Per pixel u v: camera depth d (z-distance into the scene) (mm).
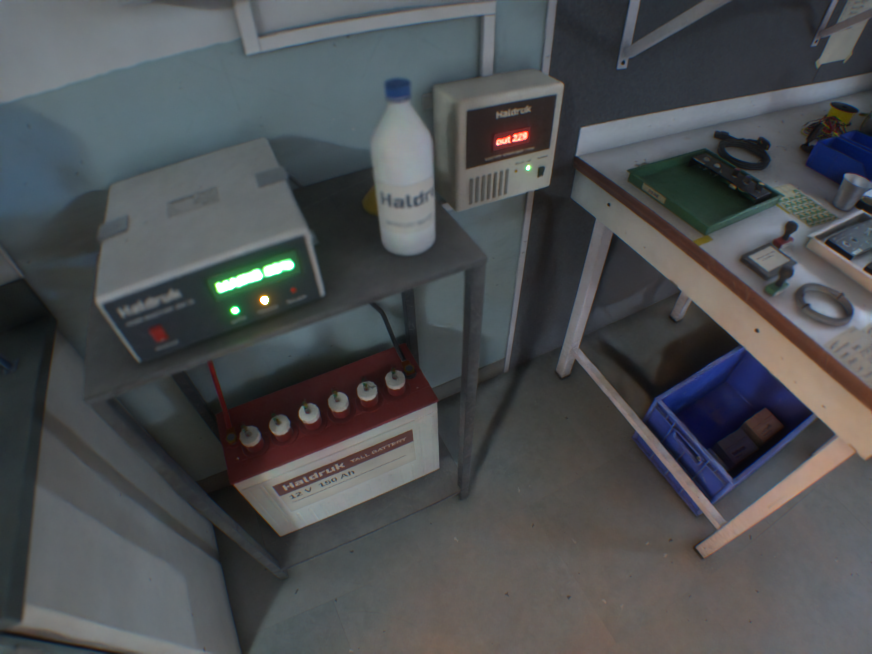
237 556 1264
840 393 704
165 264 521
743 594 1141
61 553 585
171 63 634
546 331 1663
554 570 1230
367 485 1237
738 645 1056
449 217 777
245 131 761
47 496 605
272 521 1147
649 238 1030
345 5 693
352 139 865
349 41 737
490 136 865
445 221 770
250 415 1070
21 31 516
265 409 1082
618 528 1301
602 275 1588
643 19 952
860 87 1563
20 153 605
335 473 1121
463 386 958
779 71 1284
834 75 1436
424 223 675
